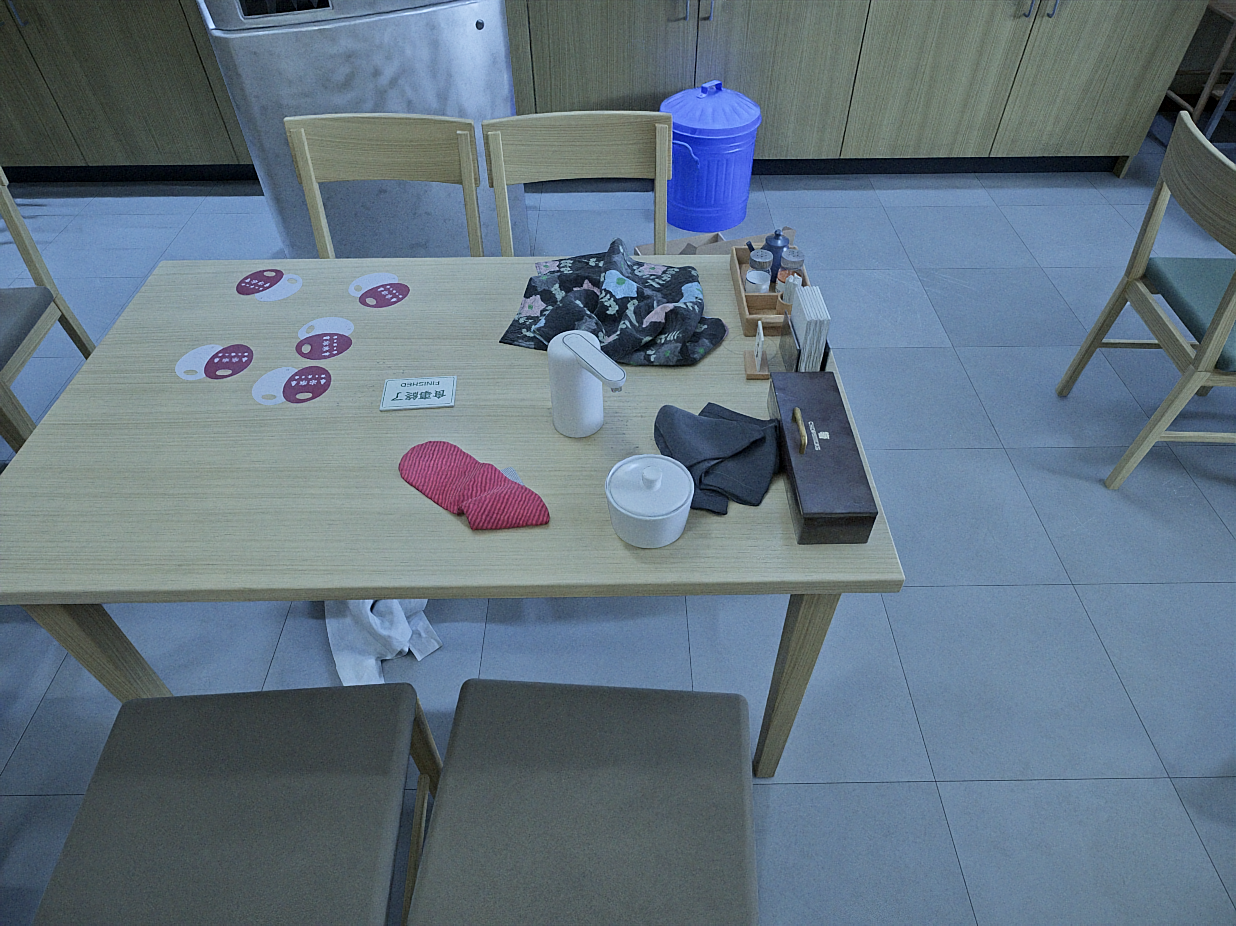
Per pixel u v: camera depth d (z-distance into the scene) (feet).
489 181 5.816
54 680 5.414
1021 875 4.523
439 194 7.614
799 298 3.796
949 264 9.109
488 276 4.654
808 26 9.149
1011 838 4.666
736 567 3.151
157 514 3.359
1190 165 5.462
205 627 5.708
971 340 8.088
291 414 3.804
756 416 3.782
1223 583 5.949
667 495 3.125
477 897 3.144
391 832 3.339
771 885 4.491
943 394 7.494
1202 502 6.522
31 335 6.134
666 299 4.406
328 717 3.684
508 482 3.441
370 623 5.413
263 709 3.713
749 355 4.051
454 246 8.049
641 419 3.770
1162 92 9.742
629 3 8.951
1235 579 5.974
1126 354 7.916
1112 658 5.505
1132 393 7.495
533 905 3.123
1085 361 7.171
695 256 4.803
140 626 5.716
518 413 3.803
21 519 3.342
